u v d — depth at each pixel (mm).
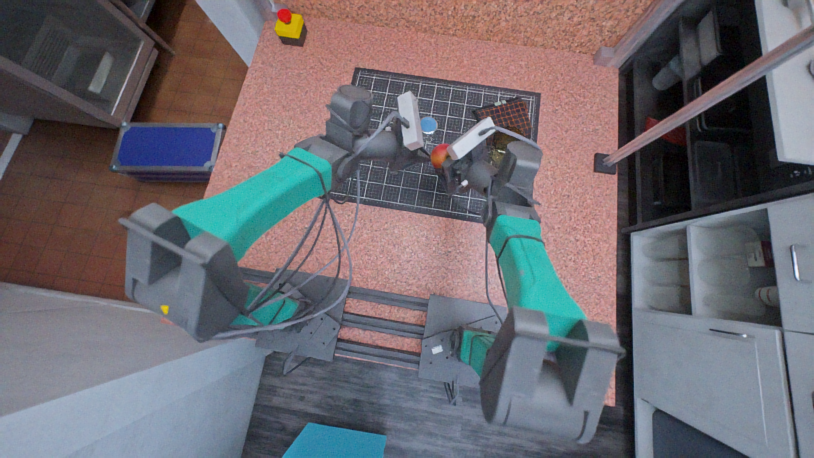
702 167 1257
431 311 638
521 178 405
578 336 234
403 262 699
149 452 856
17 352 787
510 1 719
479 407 1419
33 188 1690
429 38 847
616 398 1425
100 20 1563
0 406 552
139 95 1689
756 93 1014
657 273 1446
